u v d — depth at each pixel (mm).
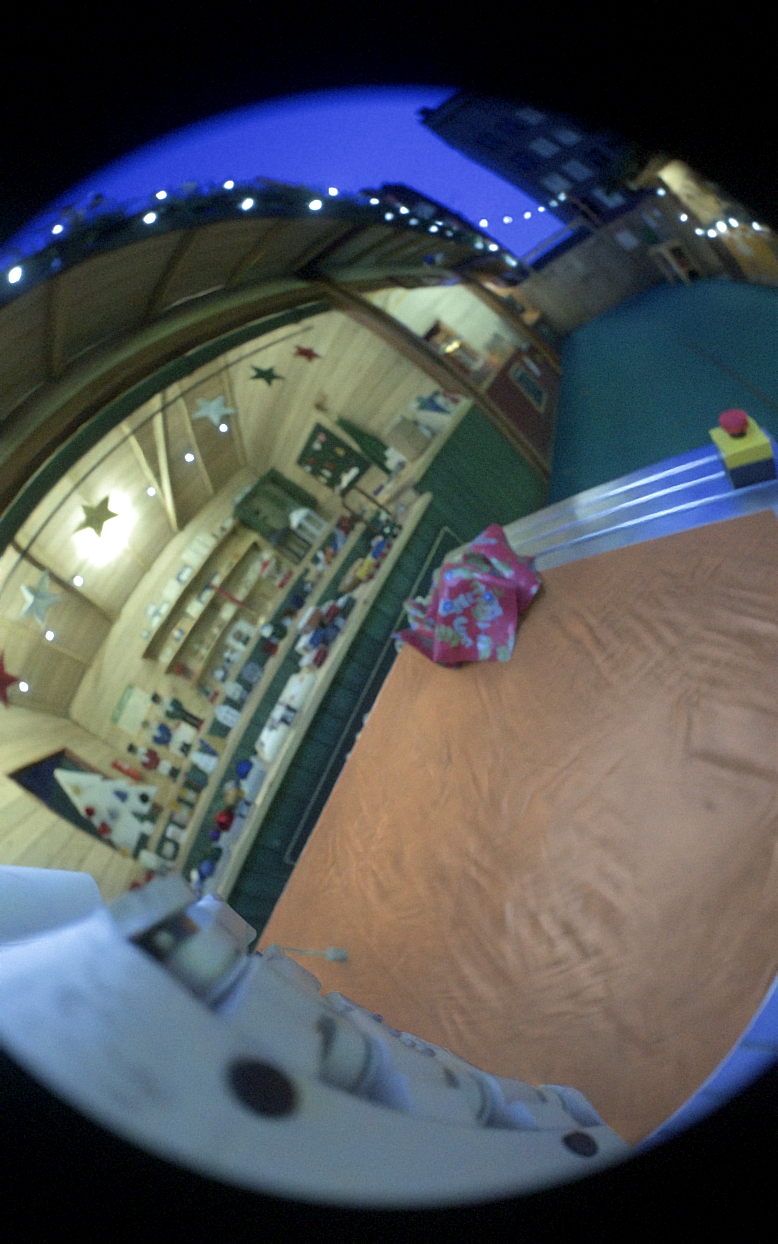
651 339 1703
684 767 170
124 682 2277
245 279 868
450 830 326
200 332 765
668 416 1220
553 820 241
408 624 1175
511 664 404
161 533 2450
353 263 1280
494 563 441
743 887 80
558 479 1979
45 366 351
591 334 3455
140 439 1615
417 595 1213
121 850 910
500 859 256
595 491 432
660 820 164
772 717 120
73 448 582
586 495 448
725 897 87
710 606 205
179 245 309
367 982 245
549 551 468
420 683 558
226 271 682
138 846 1642
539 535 506
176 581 2639
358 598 1148
